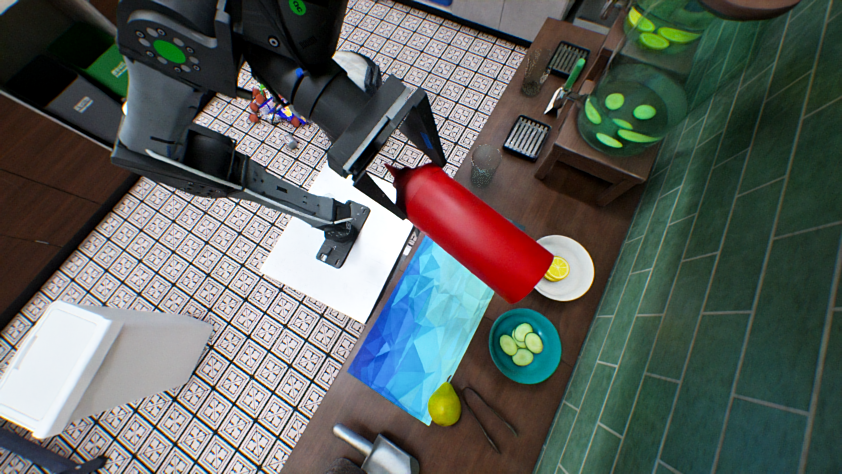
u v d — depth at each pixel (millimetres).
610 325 560
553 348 584
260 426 1419
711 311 365
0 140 1295
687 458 304
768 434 251
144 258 1724
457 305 661
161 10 185
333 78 245
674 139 696
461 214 307
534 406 593
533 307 651
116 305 1647
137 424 1455
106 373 1076
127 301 1651
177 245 1737
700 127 611
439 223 315
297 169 1845
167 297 1643
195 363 1509
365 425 601
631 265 597
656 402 375
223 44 198
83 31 1635
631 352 466
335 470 533
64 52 1610
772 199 363
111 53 1536
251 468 1368
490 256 300
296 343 1526
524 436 578
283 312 1579
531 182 742
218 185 399
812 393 238
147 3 181
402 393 614
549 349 592
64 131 1457
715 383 316
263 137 1936
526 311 599
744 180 422
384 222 749
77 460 1422
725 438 281
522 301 656
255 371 1497
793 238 314
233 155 420
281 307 1587
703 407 315
